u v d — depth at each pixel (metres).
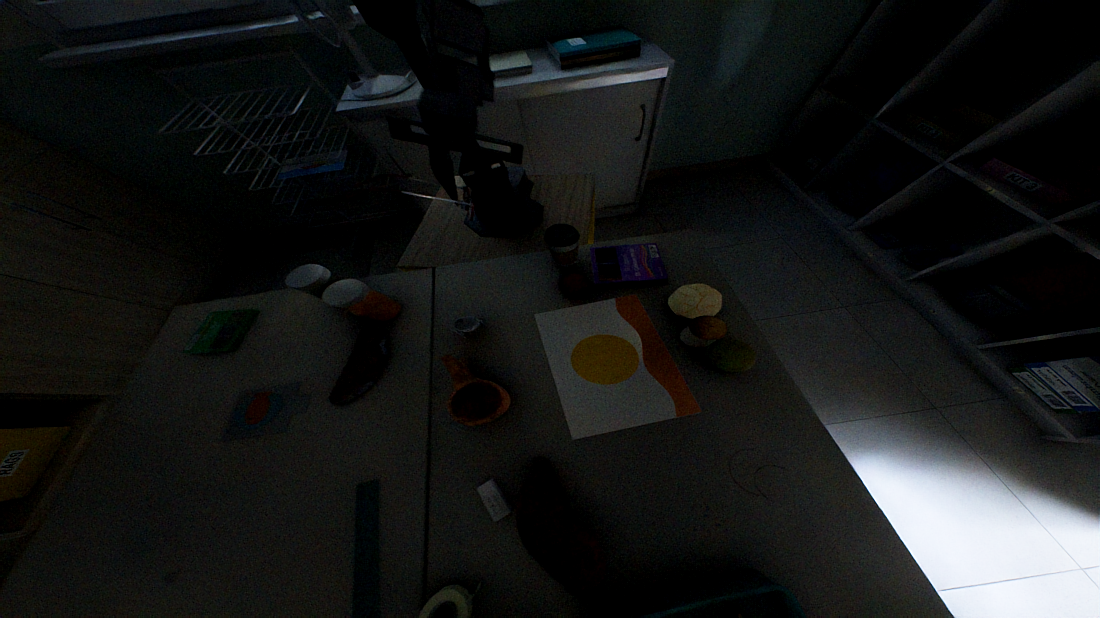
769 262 1.394
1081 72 0.715
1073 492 0.861
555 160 1.234
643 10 1.002
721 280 0.522
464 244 0.668
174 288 1.369
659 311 0.498
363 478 0.395
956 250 1.180
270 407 0.452
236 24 0.888
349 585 0.336
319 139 1.265
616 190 1.467
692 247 0.568
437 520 0.363
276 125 1.185
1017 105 0.991
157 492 0.406
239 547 0.364
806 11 1.074
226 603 0.336
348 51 0.993
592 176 0.767
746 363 0.380
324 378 0.479
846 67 1.250
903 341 1.141
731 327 0.471
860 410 1.022
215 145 1.226
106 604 0.344
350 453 0.414
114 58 0.873
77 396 1.041
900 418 0.999
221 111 1.109
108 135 1.131
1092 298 0.851
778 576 0.312
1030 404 0.960
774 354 0.442
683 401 0.415
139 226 1.307
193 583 0.348
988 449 0.933
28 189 1.045
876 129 1.203
